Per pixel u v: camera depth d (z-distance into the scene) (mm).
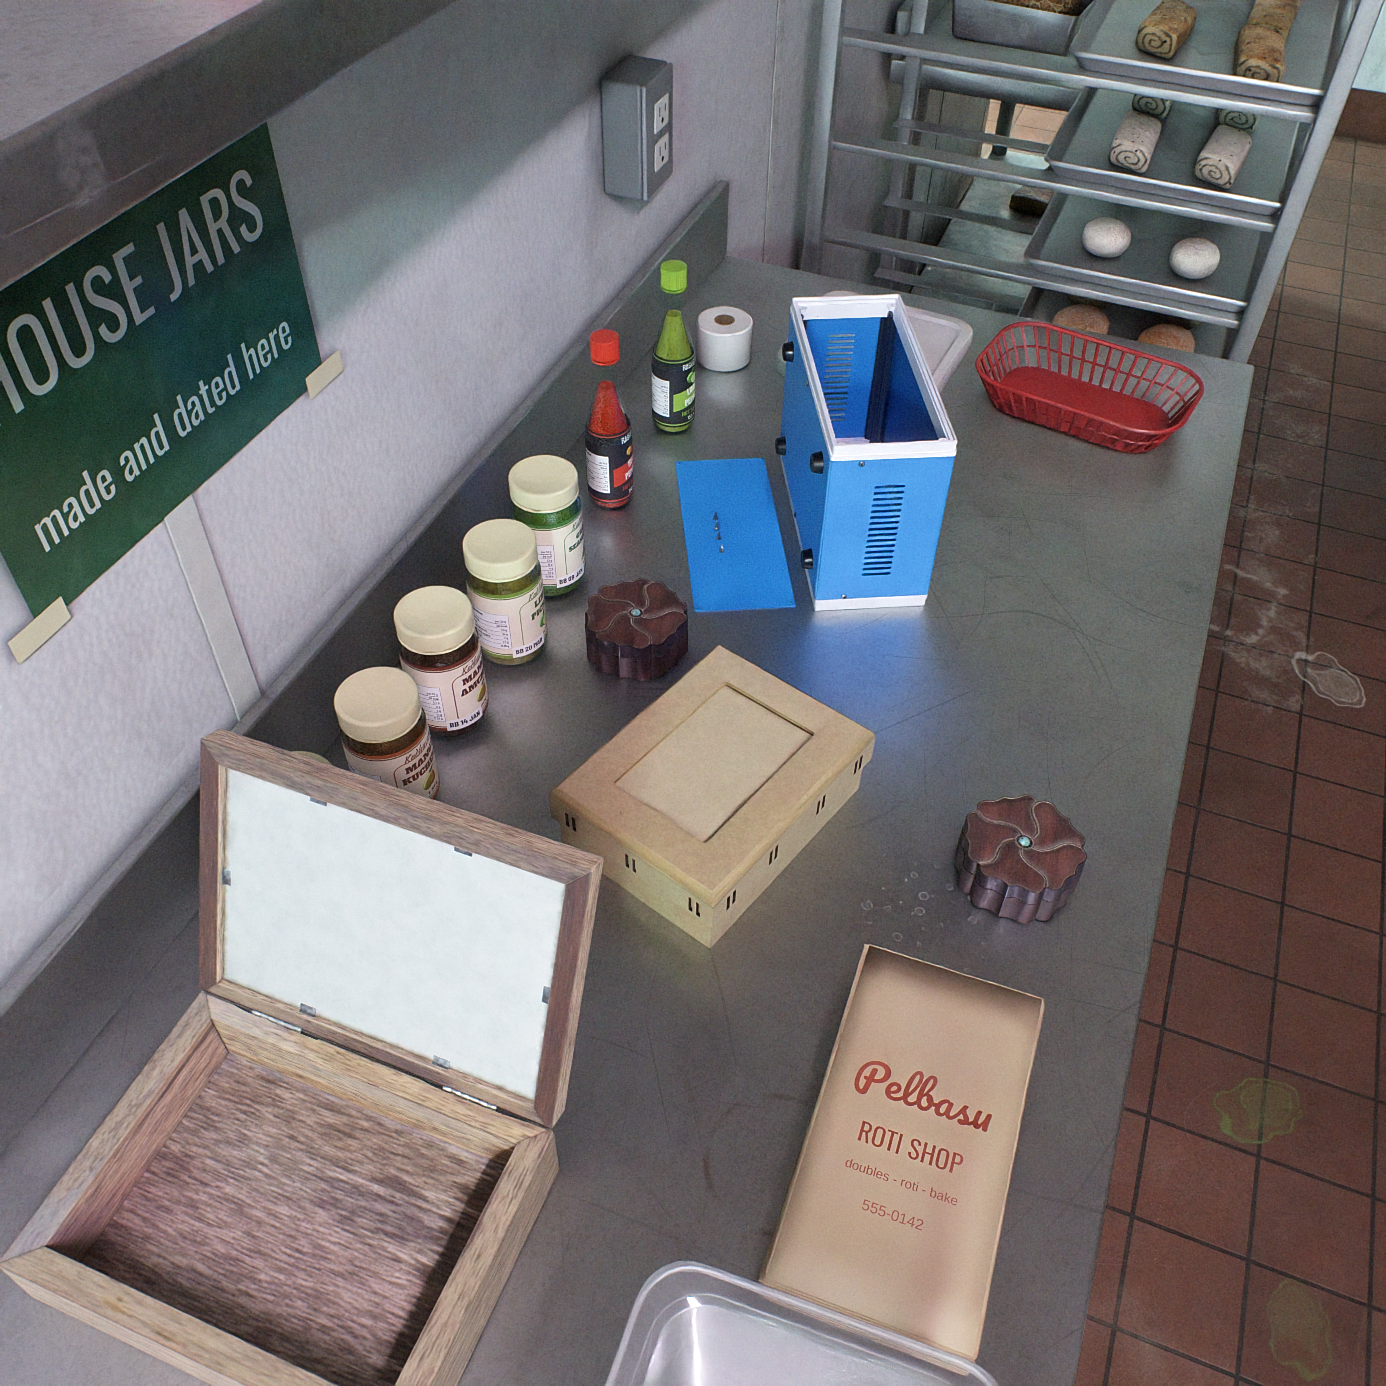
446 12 958
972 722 1104
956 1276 751
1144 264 1851
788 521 1293
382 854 763
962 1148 805
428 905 765
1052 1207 813
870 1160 799
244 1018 837
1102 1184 824
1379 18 3887
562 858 716
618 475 1267
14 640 729
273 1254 779
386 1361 738
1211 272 1811
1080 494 1331
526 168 1143
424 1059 809
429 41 949
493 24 1024
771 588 1219
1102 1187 822
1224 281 1820
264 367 871
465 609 1012
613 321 1384
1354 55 1460
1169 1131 1785
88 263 702
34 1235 738
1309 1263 1663
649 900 960
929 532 1139
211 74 372
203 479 844
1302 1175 1744
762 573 1234
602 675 1137
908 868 995
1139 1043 1879
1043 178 1726
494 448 1205
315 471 969
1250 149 1798
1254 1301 1629
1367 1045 1882
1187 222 1945
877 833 1019
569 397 1332
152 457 793
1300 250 3596
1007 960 939
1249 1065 1857
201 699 916
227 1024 833
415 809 738
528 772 1058
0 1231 793
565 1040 758
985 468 1360
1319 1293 1637
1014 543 1274
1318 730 2319
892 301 1239
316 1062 818
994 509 1311
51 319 689
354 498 1031
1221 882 2082
